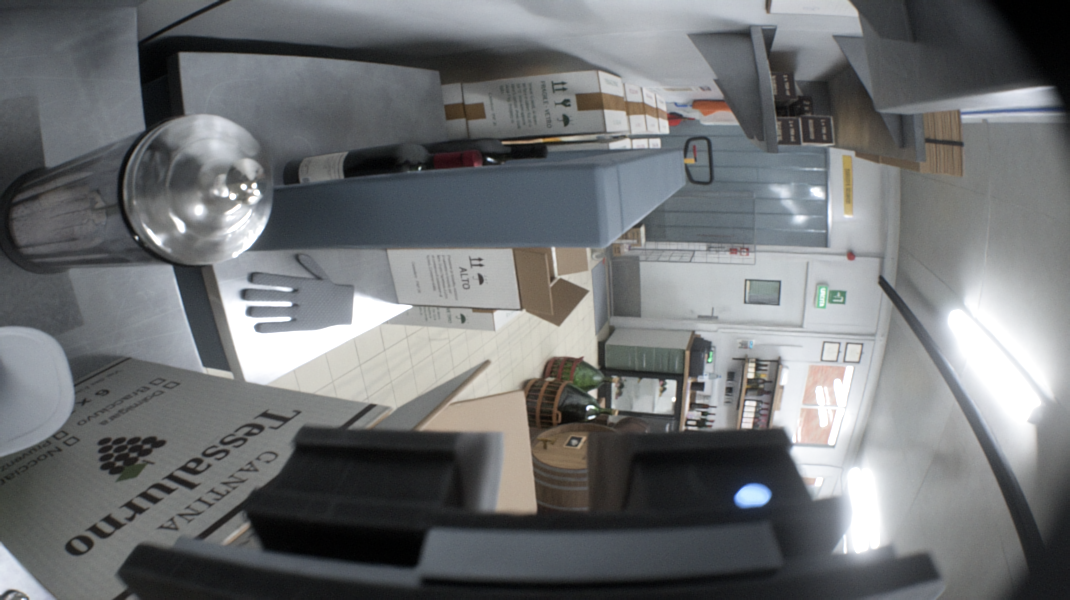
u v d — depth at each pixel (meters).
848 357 4.971
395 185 0.560
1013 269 1.903
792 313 5.162
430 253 1.040
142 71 0.885
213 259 0.310
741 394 5.450
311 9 0.716
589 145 1.220
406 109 1.094
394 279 1.104
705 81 2.071
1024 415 1.556
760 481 0.069
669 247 5.477
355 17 0.807
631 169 0.575
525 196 0.506
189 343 0.588
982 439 1.870
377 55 1.197
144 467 0.307
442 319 1.591
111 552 0.226
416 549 0.066
